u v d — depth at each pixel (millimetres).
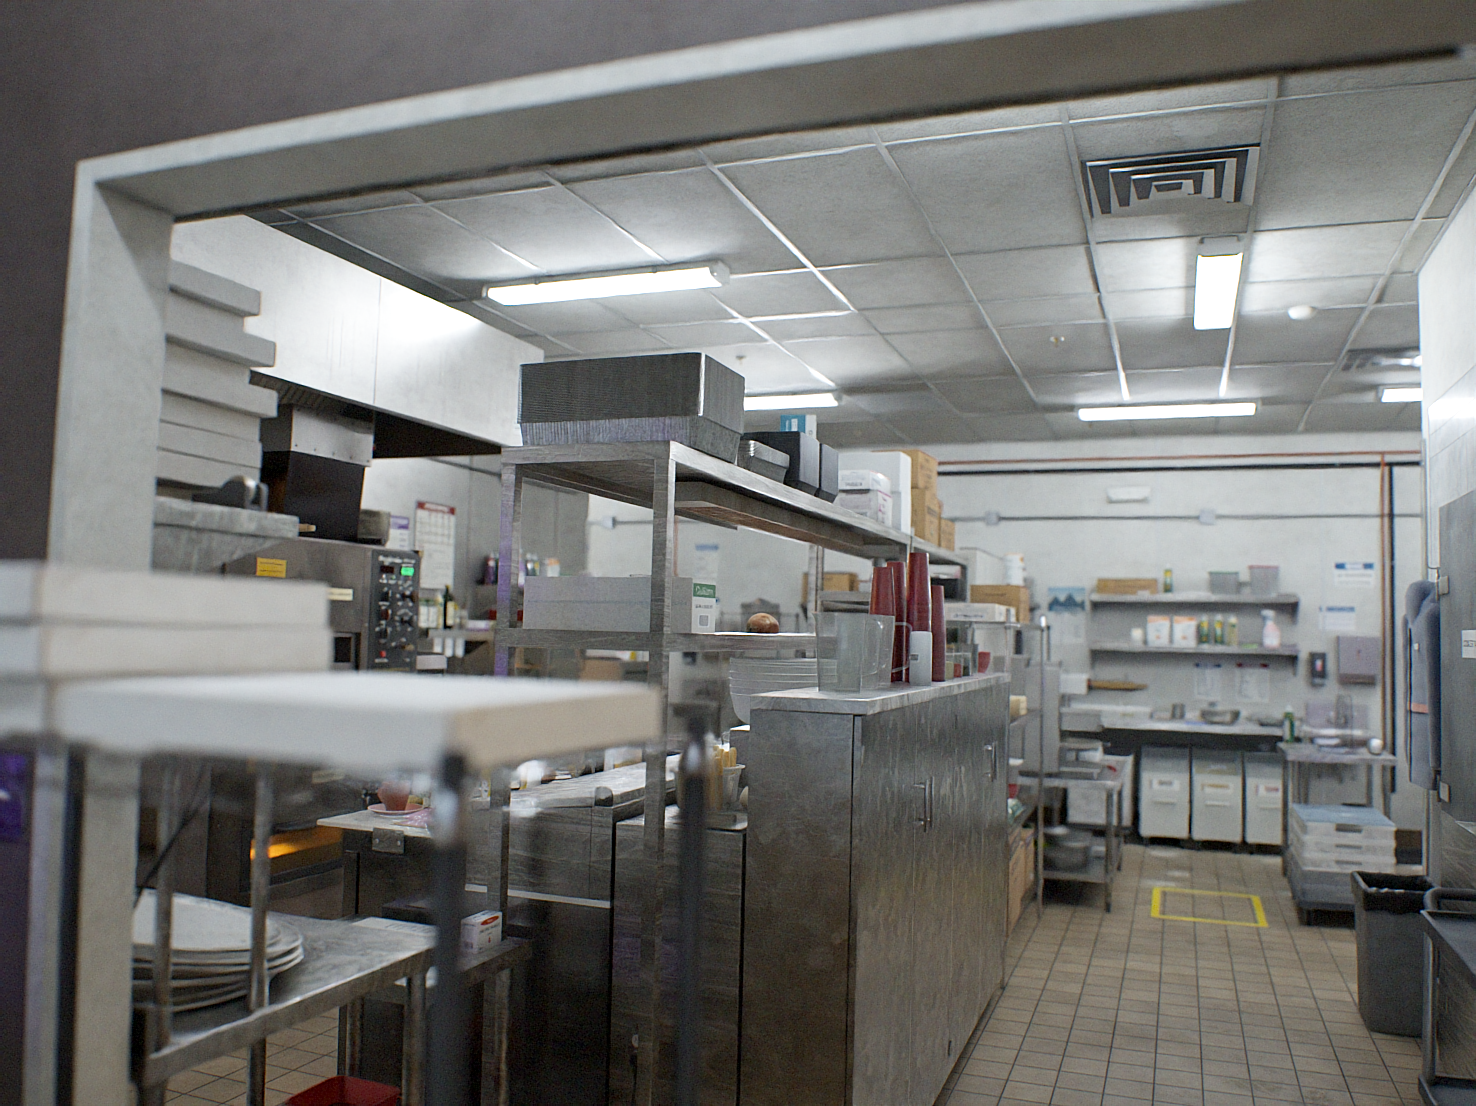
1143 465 9371
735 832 2727
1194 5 1075
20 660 977
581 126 1387
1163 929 5997
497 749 881
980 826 4218
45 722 1053
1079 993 4884
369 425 5223
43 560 1576
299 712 863
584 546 9754
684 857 1161
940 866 3510
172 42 1563
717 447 2959
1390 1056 4137
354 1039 2917
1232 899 6719
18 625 981
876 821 2764
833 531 4545
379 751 837
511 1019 2788
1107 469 9402
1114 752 9157
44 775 1528
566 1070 2828
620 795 2921
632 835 2810
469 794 772
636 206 4524
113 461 1618
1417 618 4470
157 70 1569
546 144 1441
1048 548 9593
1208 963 5363
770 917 2673
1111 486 9449
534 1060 2861
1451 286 4392
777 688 3390
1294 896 6273
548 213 4621
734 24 1258
